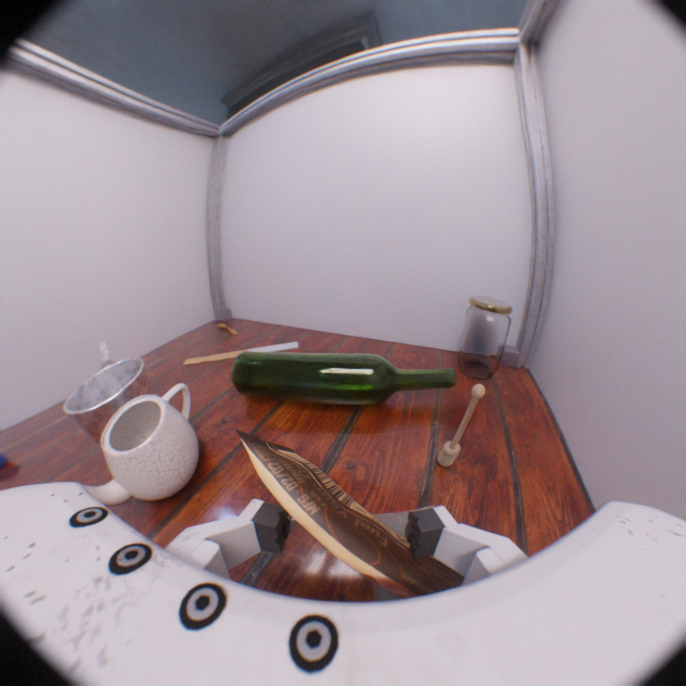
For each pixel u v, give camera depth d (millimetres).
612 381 97
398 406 285
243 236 527
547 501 96
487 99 163
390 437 232
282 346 455
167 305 456
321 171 379
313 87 252
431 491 155
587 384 141
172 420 137
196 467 152
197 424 217
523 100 122
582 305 167
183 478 113
